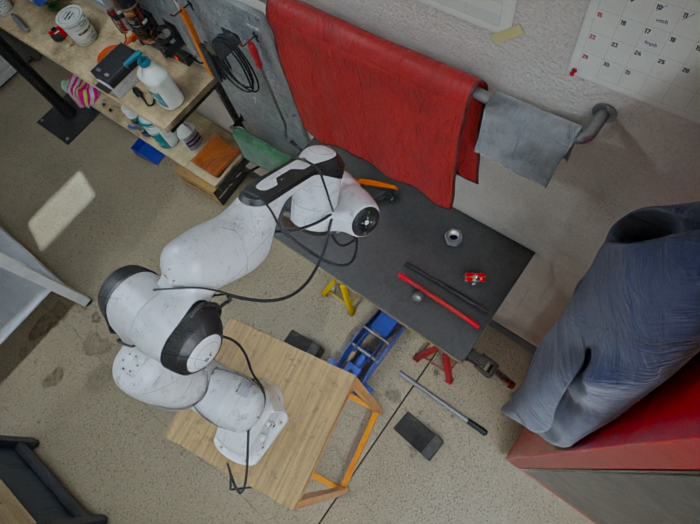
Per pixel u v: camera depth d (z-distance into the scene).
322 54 1.091
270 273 2.540
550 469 1.433
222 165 2.261
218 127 2.384
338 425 2.198
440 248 1.487
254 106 1.850
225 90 1.904
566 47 0.816
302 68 1.220
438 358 2.249
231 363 1.414
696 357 0.703
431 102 0.990
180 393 0.844
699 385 0.634
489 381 2.178
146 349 0.731
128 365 0.772
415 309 1.424
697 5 0.640
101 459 2.293
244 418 0.981
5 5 2.177
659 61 0.734
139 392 0.778
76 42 2.035
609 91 0.833
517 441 1.924
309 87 1.276
